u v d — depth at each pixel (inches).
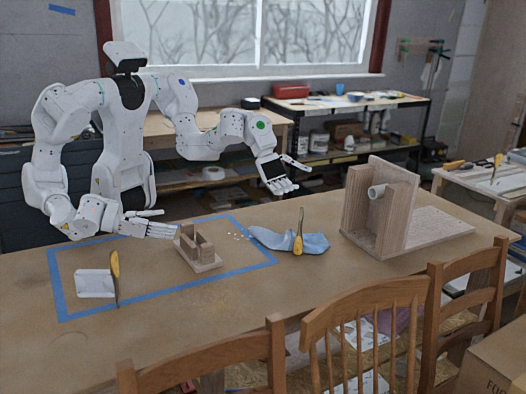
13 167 85.14
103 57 112.52
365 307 46.68
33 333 40.53
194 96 66.45
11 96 106.15
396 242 55.73
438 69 178.35
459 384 50.44
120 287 47.67
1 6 98.50
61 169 59.23
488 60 184.52
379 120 165.68
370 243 58.29
